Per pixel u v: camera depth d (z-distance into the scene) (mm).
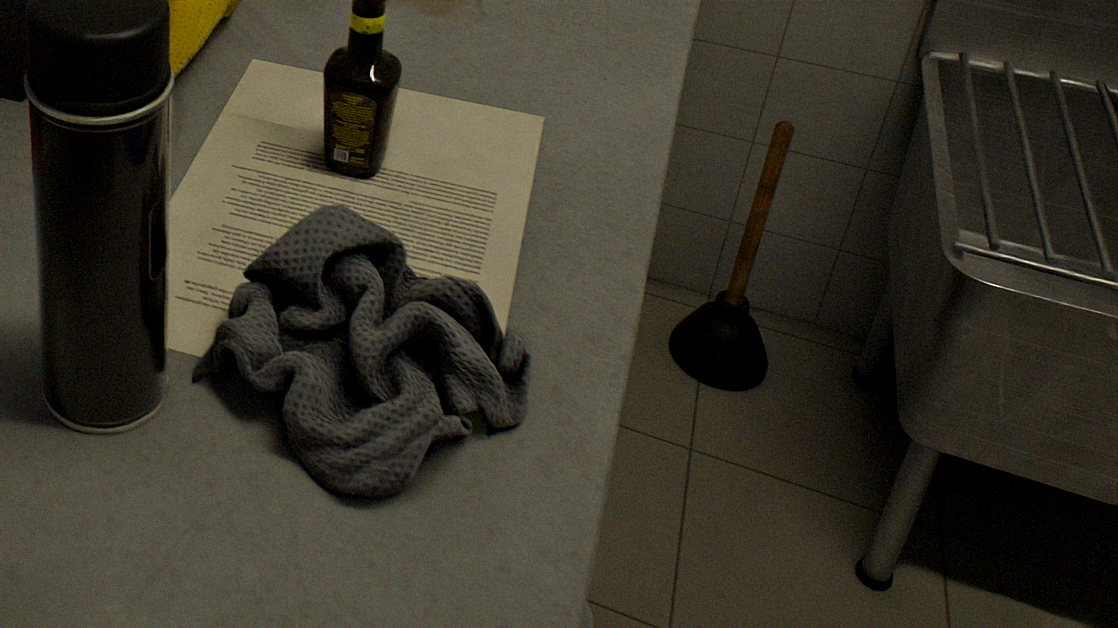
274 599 554
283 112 876
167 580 561
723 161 1927
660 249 2041
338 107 786
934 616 1559
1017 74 1641
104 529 584
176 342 685
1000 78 1672
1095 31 1617
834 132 1835
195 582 561
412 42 960
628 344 688
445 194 798
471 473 613
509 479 610
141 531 583
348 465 598
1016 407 1377
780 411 1834
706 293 2042
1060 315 1306
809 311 1979
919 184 1609
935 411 1423
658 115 878
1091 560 1631
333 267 681
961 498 1709
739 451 1770
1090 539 1658
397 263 686
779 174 1742
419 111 878
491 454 623
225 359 649
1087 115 1647
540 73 924
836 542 1647
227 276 730
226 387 658
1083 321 1299
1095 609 1572
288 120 867
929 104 1592
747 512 1684
